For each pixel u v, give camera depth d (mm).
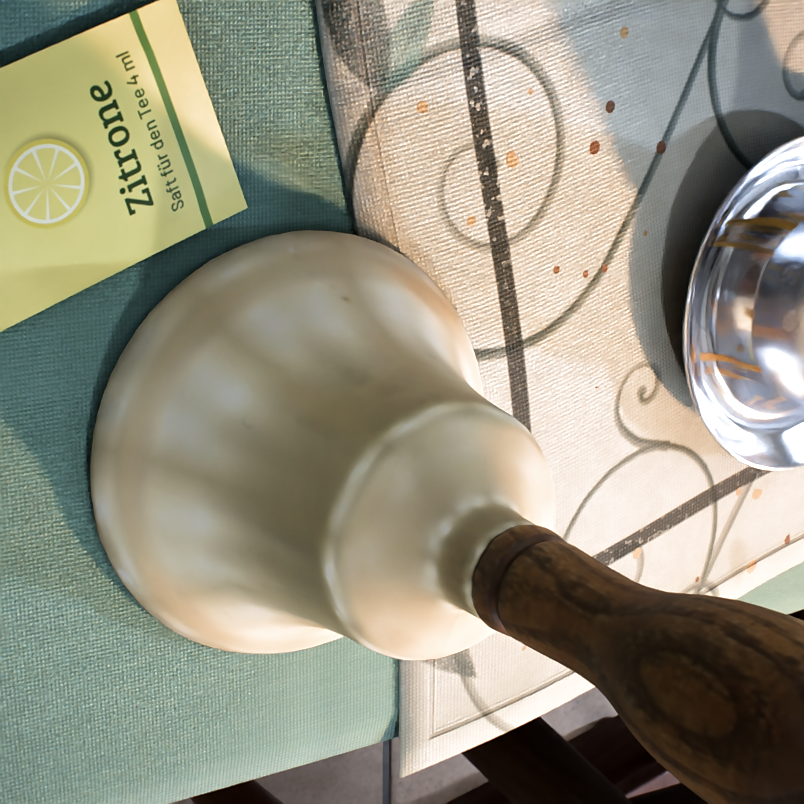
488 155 291
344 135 273
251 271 262
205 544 256
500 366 306
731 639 178
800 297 315
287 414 245
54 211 243
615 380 325
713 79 319
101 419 259
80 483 262
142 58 246
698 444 344
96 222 248
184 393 255
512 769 625
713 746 173
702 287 330
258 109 263
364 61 271
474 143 289
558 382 316
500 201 296
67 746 274
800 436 357
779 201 333
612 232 314
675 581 351
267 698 296
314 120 270
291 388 248
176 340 257
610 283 317
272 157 267
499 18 285
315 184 273
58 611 266
